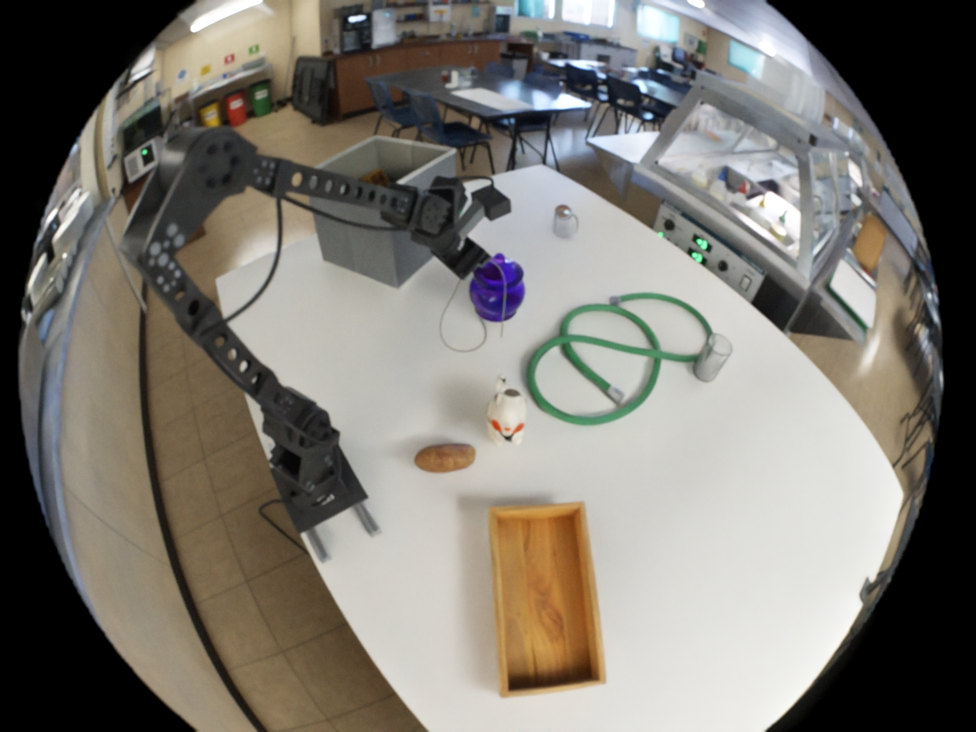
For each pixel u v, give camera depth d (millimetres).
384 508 672
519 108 2211
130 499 1049
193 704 519
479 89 2538
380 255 955
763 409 814
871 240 1067
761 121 849
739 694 410
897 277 3158
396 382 840
